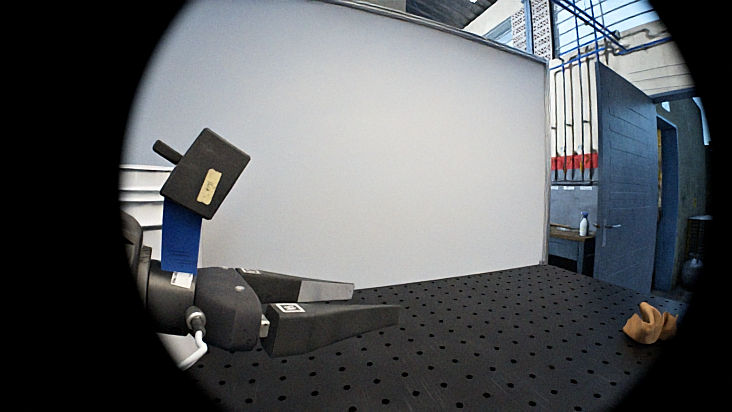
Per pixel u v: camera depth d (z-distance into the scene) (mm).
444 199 945
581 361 450
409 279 894
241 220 691
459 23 4666
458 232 971
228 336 132
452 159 957
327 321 170
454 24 4696
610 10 2381
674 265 2785
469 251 991
